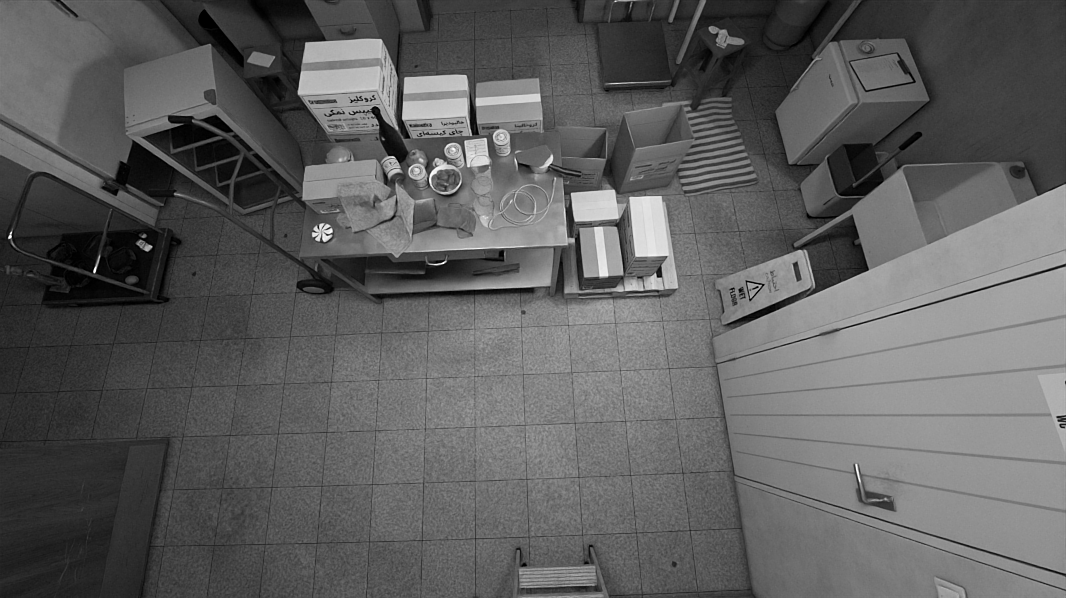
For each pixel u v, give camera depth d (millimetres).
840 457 1427
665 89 2971
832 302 1439
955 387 1018
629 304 2518
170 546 2194
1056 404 810
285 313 2556
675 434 2298
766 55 3041
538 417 2342
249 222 2745
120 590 2012
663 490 2217
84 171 2310
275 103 2750
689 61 3040
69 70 2188
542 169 1787
